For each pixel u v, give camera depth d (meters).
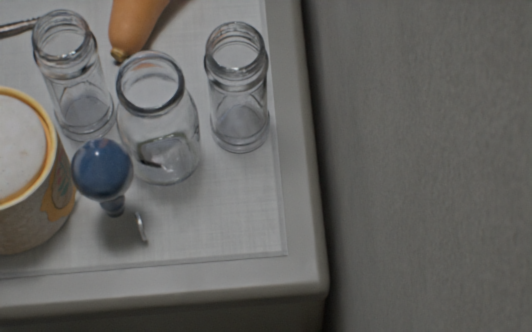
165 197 0.914
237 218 0.906
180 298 0.883
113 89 0.952
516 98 0.313
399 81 0.529
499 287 0.352
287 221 0.906
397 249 0.581
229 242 0.898
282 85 0.954
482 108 0.357
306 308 0.946
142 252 0.895
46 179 0.835
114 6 0.946
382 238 0.640
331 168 0.954
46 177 0.834
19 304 0.880
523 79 0.304
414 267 0.527
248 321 0.962
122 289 0.884
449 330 0.447
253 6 0.983
